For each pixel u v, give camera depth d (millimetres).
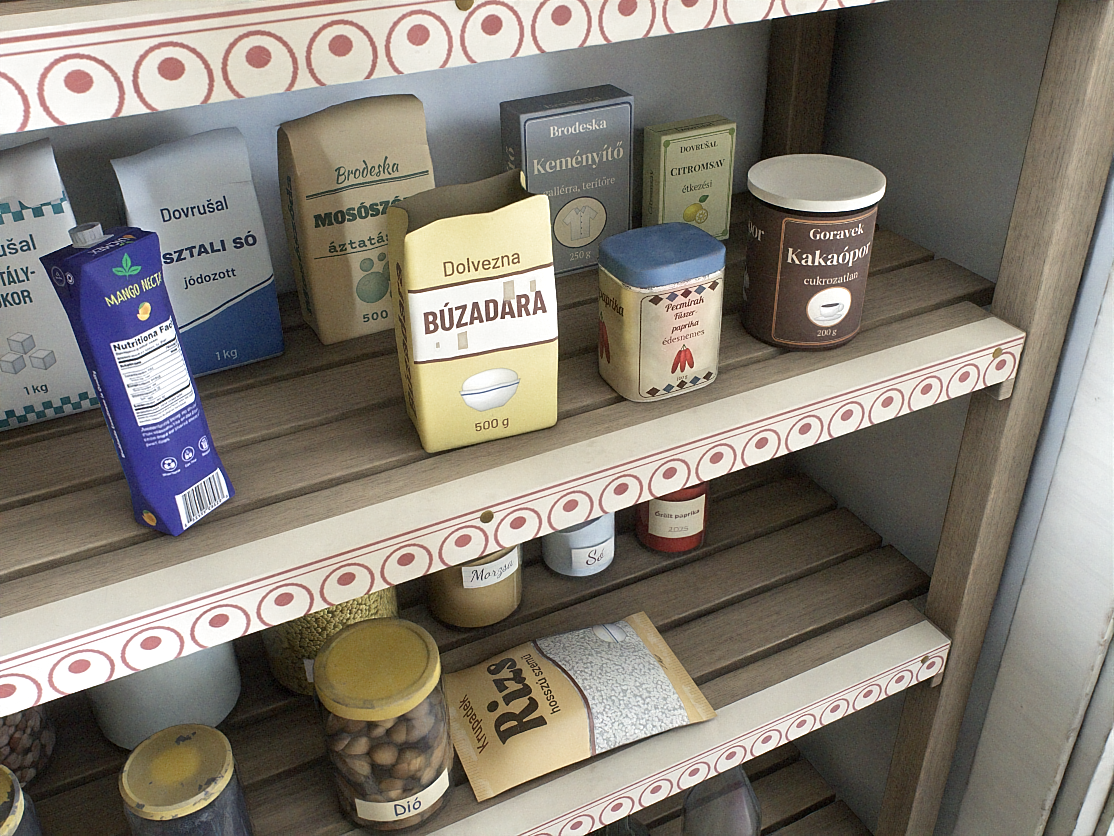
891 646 919
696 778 844
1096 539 816
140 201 662
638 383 685
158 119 743
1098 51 658
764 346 754
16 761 794
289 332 788
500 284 603
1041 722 921
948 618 925
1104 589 822
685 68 915
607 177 830
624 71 890
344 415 697
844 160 745
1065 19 672
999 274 774
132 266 526
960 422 932
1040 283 744
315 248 726
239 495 620
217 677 837
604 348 702
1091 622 842
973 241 864
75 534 593
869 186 707
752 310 754
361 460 647
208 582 556
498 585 924
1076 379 809
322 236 723
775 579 995
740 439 679
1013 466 835
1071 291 761
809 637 945
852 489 1097
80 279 509
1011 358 768
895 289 824
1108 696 863
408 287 587
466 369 623
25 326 650
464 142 855
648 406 691
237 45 431
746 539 1055
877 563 1010
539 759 803
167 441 563
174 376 558
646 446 652
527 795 799
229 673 855
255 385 732
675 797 1246
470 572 901
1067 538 842
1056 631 878
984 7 796
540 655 870
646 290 649
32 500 628
